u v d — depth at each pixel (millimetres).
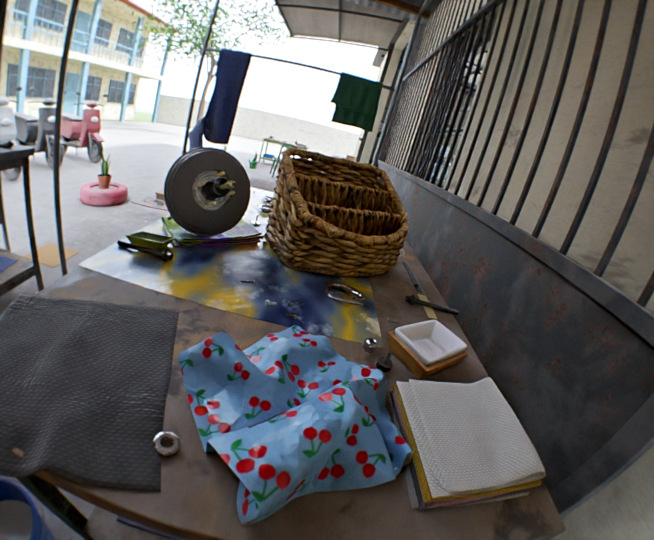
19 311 287
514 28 977
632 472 297
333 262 672
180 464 223
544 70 692
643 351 323
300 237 637
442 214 1321
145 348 336
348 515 223
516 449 279
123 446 213
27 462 150
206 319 432
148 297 431
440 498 228
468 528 222
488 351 755
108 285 419
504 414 331
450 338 497
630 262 436
